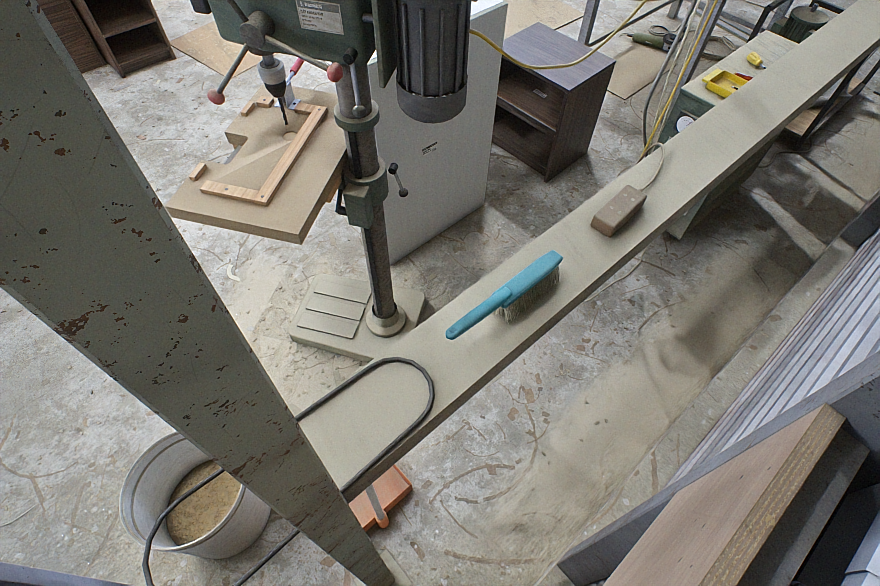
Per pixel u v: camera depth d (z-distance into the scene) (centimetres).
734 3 353.6
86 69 284.8
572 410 176.2
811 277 198.1
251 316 194.9
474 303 93.0
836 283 177.6
